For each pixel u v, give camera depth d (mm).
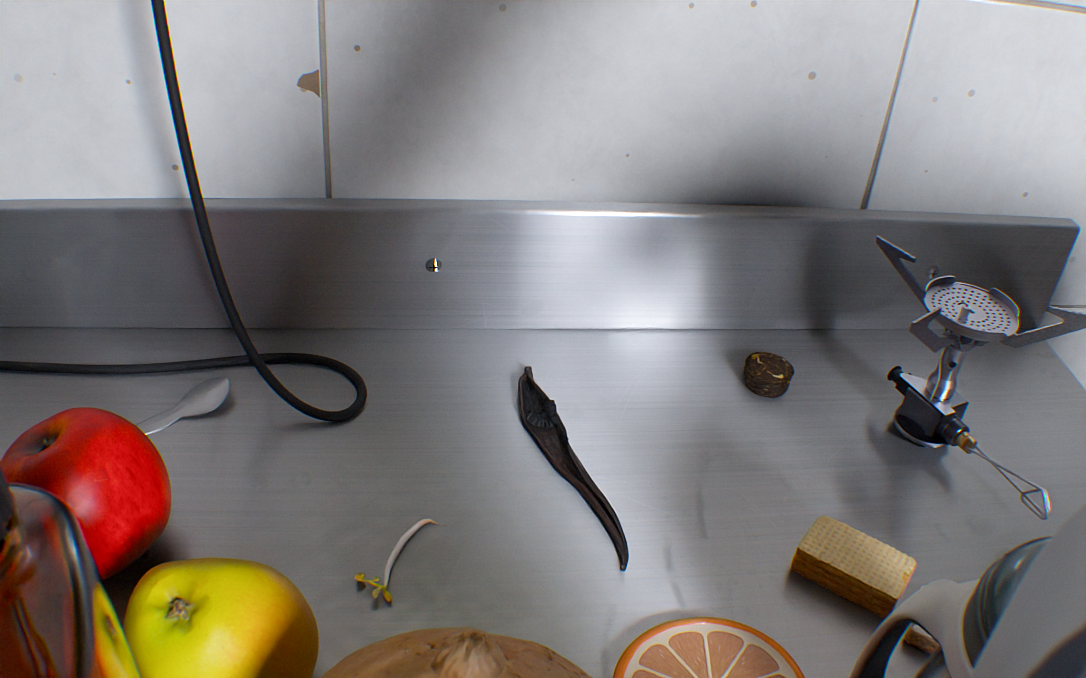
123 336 518
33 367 483
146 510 363
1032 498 457
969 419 509
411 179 505
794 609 394
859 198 537
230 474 437
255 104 471
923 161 525
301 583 388
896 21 474
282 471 442
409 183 506
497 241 513
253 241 499
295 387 494
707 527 432
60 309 511
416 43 461
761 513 441
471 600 388
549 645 372
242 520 414
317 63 462
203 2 437
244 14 443
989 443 492
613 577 404
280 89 468
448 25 457
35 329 517
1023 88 502
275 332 532
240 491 429
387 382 503
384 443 464
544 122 492
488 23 458
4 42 435
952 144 520
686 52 476
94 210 478
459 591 392
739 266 537
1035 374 549
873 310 566
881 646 303
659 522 433
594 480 453
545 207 508
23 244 485
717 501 446
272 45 454
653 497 446
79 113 462
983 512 448
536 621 382
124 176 486
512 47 467
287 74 463
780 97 495
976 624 250
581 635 377
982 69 494
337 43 457
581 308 544
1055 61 494
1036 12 476
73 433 352
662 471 461
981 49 487
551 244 517
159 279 506
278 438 461
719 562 414
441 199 508
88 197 491
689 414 498
